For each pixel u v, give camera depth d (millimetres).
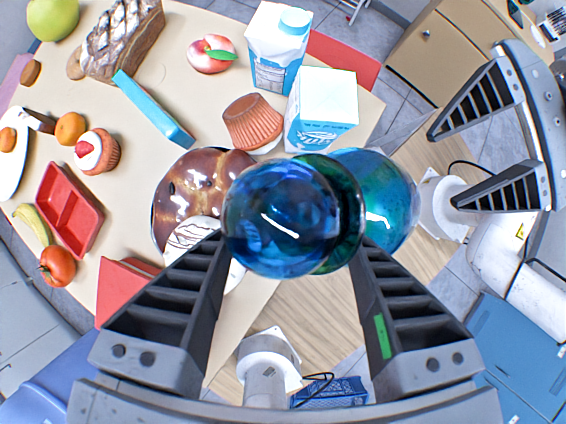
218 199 279
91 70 235
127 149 326
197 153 276
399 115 1061
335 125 199
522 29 340
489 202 115
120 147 323
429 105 1065
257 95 268
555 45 364
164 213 273
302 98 189
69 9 226
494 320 930
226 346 358
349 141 343
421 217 478
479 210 119
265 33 195
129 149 326
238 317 355
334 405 1166
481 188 120
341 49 618
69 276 294
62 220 307
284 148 339
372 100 340
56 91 303
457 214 377
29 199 316
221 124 332
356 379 1129
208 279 82
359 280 95
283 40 198
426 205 446
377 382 64
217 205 278
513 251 213
